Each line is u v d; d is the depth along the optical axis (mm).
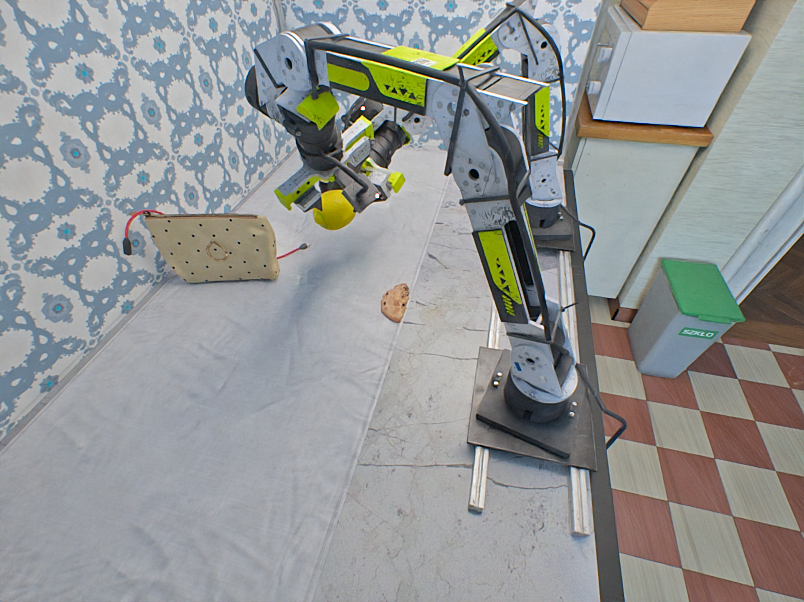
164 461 583
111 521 527
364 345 731
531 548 498
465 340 737
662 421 1525
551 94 1112
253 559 493
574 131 1531
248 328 765
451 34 1065
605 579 476
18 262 596
